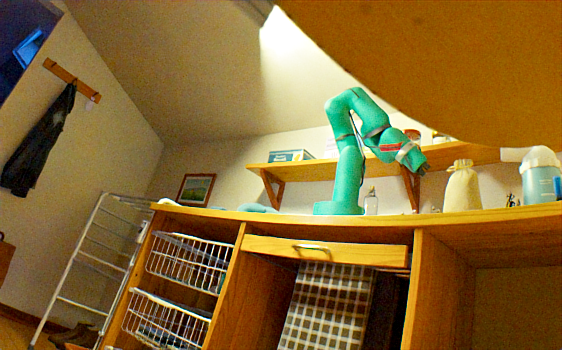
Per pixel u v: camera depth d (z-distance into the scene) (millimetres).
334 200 1022
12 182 2023
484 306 751
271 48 1782
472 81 316
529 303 661
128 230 2381
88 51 2718
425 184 1196
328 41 352
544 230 529
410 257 667
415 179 1224
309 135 1829
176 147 2679
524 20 246
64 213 2179
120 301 1215
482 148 995
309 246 834
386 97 382
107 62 2739
